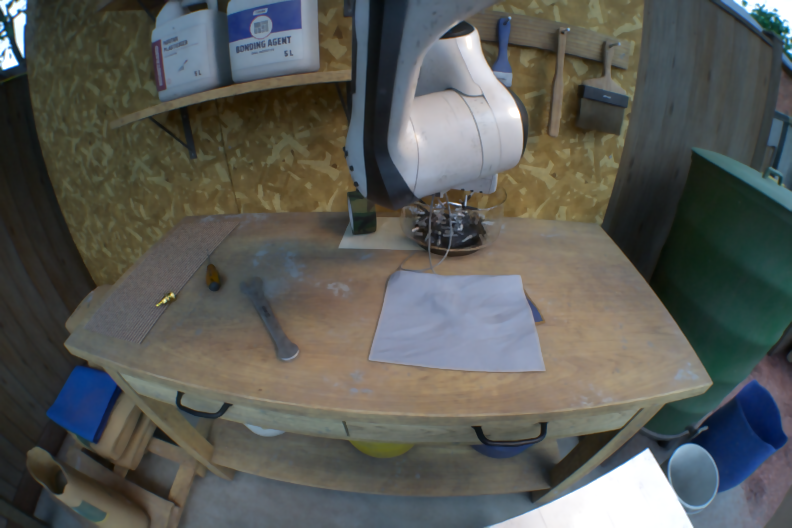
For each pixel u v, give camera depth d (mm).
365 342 511
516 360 473
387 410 409
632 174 923
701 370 418
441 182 274
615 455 1054
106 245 1014
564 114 712
